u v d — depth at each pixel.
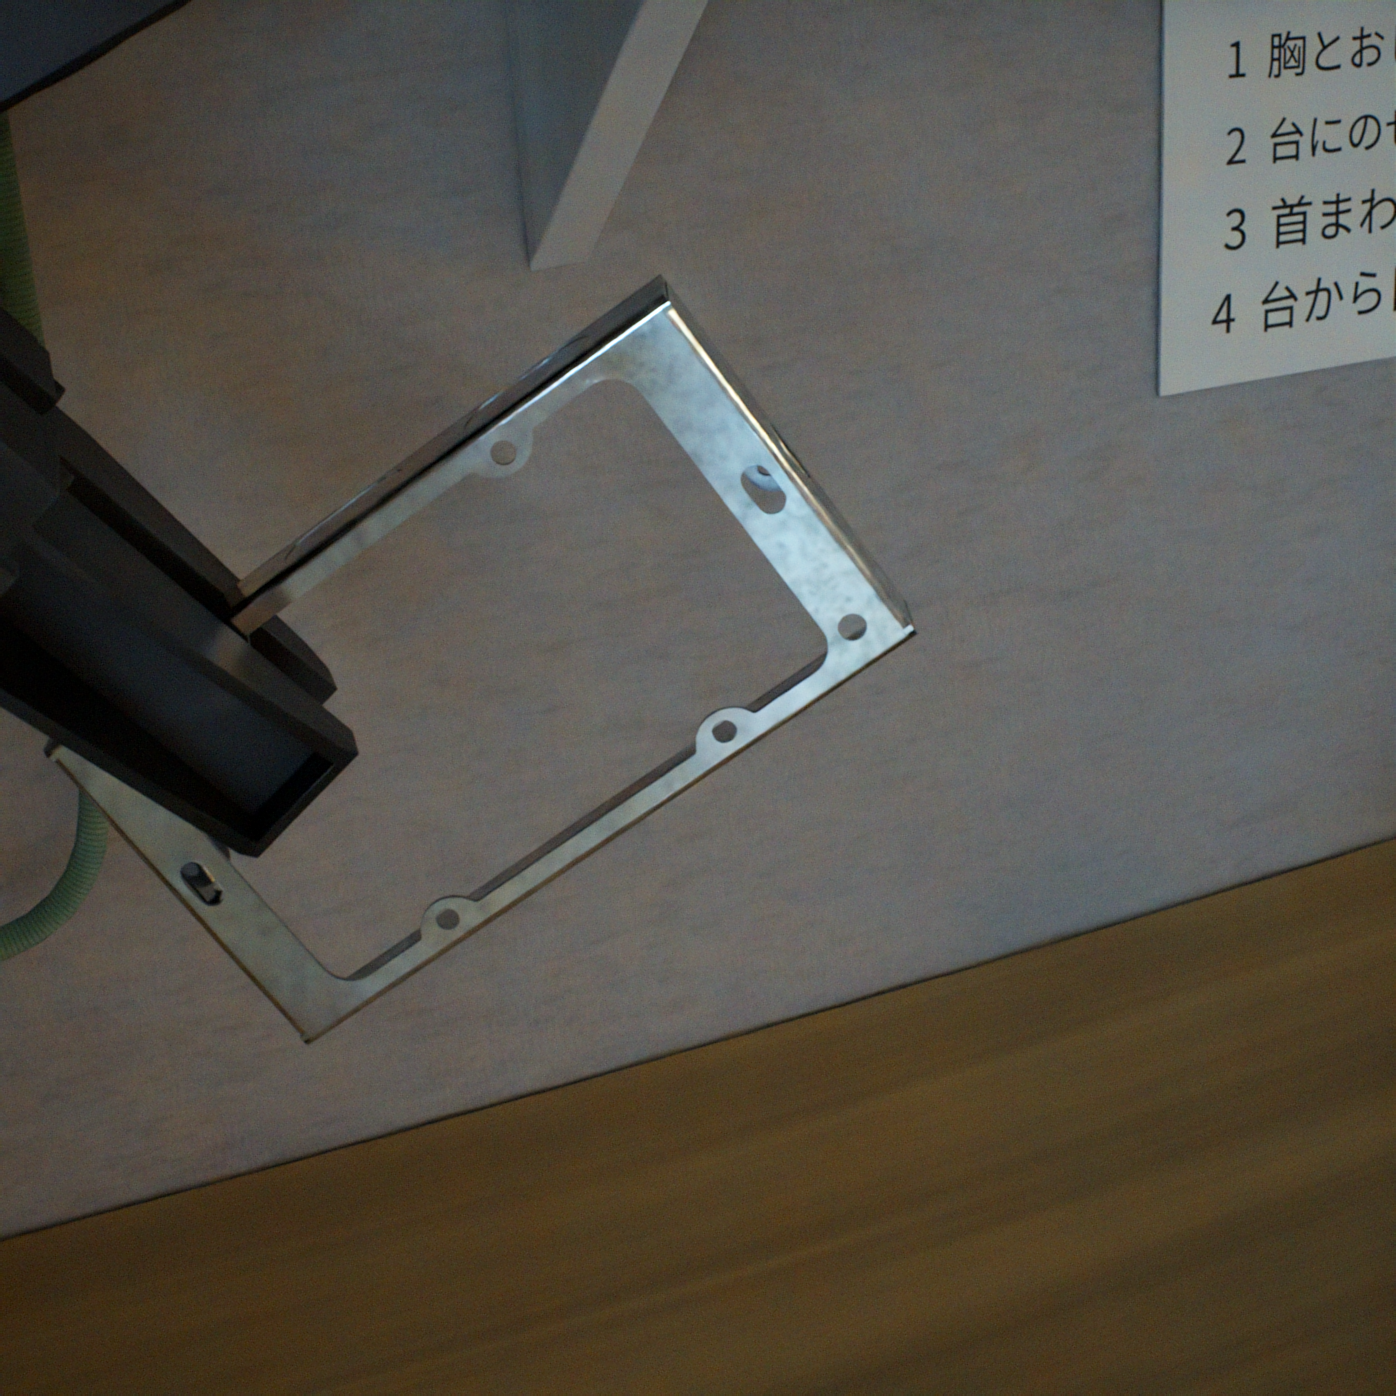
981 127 0.633
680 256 0.612
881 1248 0.607
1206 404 0.694
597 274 0.605
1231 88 0.656
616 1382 0.566
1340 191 0.683
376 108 0.567
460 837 0.647
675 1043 0.700
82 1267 0.618
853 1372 0.564
